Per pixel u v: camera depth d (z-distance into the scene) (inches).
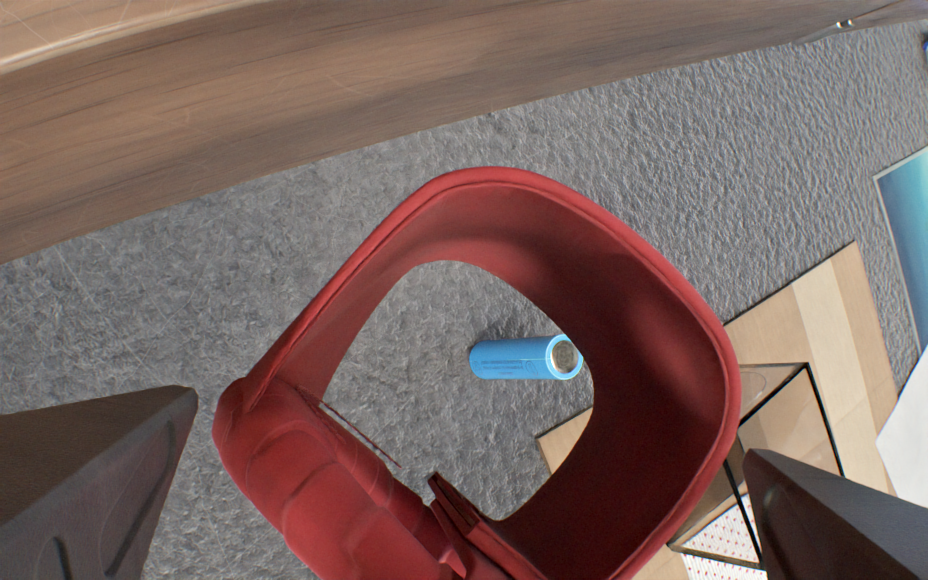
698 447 4.30
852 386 20.71
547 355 13.19
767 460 3.97
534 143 16.76
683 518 4.08
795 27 16.28
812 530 3.25
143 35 4.76
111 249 12.80
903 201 22.88
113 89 5.57
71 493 2.48
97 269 12.66
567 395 16.58
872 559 2.69
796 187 20.48
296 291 14.23
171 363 13.11
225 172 11.26
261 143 10.11
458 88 11.25
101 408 3.43
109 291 12.73
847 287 20.92
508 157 16.45
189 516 12.97
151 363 12.95
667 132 18.49
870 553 2.73
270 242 14.09
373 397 14.70
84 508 2.59
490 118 16.34
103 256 12.73
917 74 24.50
